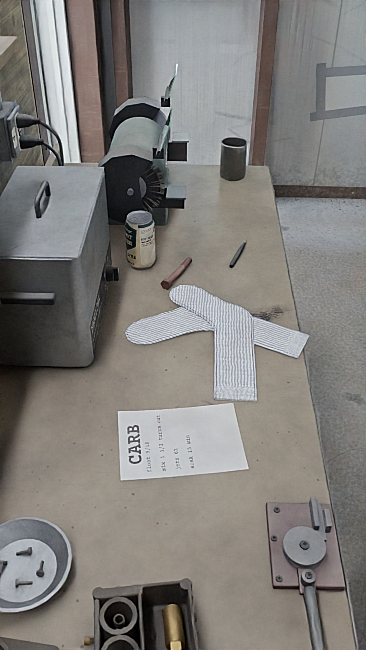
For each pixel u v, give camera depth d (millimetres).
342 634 744
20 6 1532
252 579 801
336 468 2031
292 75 3072
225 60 3037
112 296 1281
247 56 3020
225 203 1597
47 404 1042
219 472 935
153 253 1342
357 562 1767
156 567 813
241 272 1352
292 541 813
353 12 2865
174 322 1207
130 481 921
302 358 1136
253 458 956
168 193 1356
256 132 3066
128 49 2910
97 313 1135
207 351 1149
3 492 903
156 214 1491
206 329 1192
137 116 1550
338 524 1866
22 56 1565
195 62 3050
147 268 1360
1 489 907
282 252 1416
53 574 793
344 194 3488
